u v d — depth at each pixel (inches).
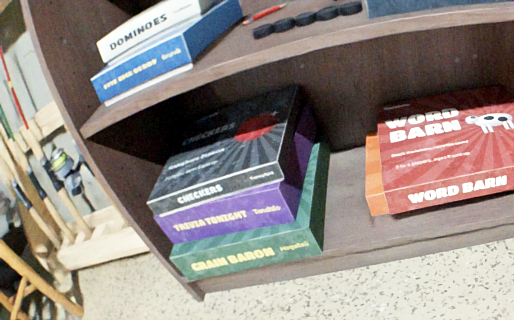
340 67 25.91
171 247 20.80
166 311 22.84
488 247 28.08
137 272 25.28
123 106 12.18
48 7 6.54
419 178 22.32
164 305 23.21
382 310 24.33
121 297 23.10
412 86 28.86
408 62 27.26
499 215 25.57
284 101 23.57
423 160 23.51
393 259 26.98
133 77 12.46
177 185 17.61
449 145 24.57
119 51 11.96
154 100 12.88
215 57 14.19
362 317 23.90
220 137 20.92
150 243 18.36
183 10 12.85
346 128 29.89
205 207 18.80
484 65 29.11
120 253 24.21
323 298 24.82
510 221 25.93
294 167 22.48
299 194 22.89
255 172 18.59
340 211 25.96
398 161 23.50
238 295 24.57
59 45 8.46
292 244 21.84
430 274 26.41
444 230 24.93
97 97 12.87
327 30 14.47
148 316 22.24
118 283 24.13
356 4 15.70
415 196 22.51
